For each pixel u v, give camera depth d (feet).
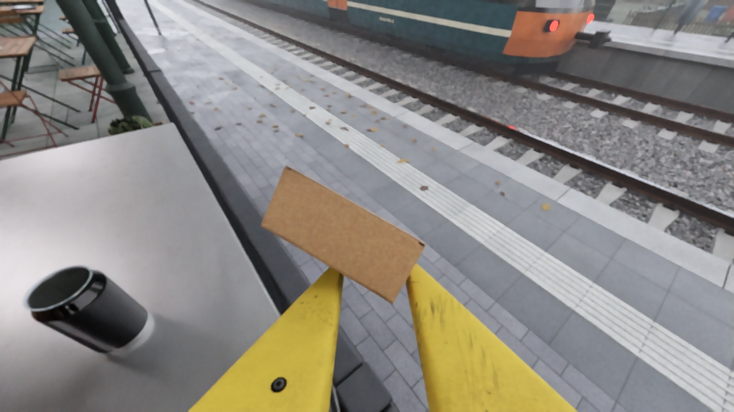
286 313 0.347
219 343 1.197
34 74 13.340
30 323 1.244
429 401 0.278
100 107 10.772
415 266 0.440
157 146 2.408
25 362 1.127
